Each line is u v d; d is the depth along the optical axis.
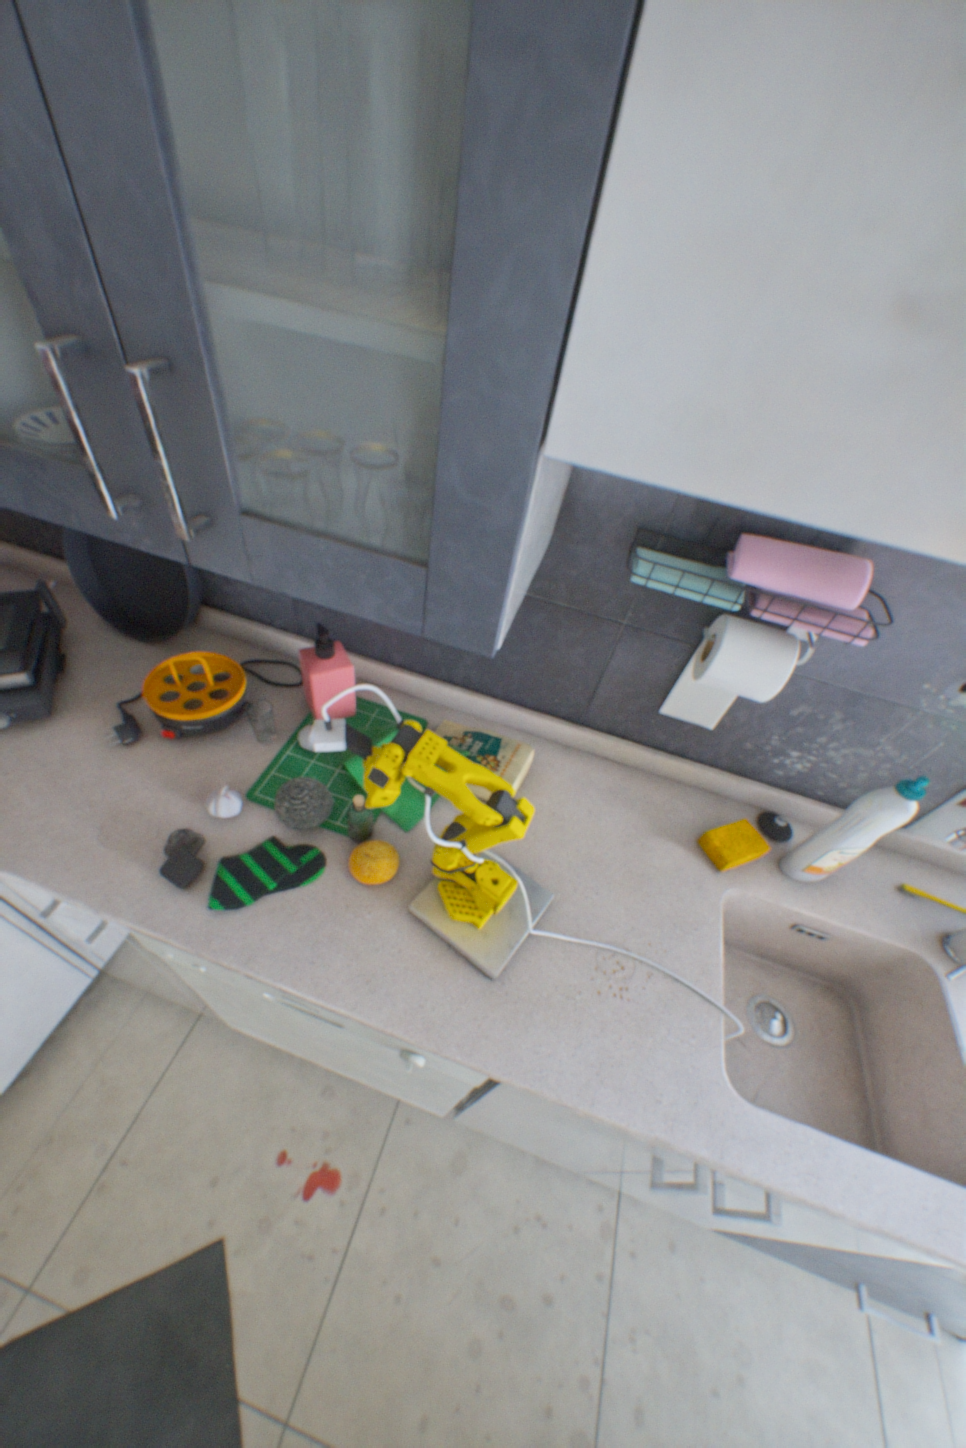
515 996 0.700
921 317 0.276
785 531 0.647
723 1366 1.115
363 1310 1.105
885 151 0.243
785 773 0.916
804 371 0.306
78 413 0.446
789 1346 1.147
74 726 0.901
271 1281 1.116
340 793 0.875
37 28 0.306
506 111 0.271
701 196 0.271
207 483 0.494
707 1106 0.643
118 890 0.727
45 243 0.388
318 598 0.553
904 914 0.858
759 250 0.278
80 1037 1.357
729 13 0.231
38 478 0.558
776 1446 1.052
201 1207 1.177
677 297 0.301
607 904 0.804
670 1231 1.249
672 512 0.675
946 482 0.321
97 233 0.372
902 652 0.706
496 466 0.399
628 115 0.260
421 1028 0.661
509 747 0.911
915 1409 1.109
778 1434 1.063
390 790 0.630
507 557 0.450
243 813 0.830
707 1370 1.109
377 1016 0.663
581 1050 0.666
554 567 0.779
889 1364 1.148
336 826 0.833
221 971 0.787
